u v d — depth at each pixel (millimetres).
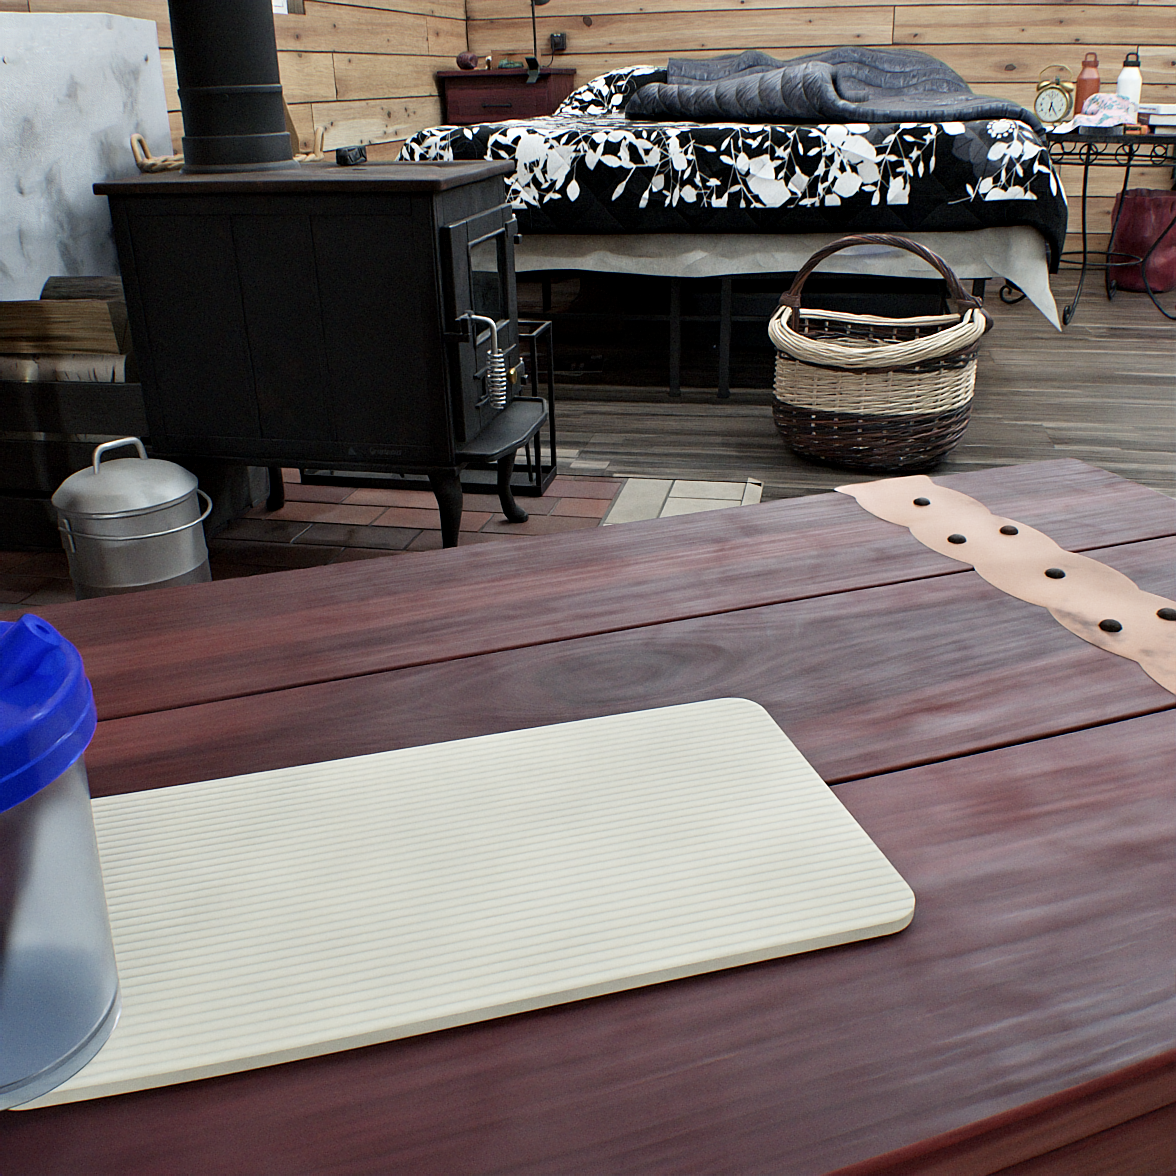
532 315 2885
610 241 2695
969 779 372
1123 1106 265
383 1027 275
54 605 517
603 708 419
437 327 1580
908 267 2589
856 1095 258
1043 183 2418
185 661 463
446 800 361
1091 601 491
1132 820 350
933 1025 276
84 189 2308
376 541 1976
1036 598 495
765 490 2208
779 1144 247
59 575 1869
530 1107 257
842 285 3271
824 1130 250
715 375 3082
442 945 300
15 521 1951
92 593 1492
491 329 1617
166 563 1494
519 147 2667
